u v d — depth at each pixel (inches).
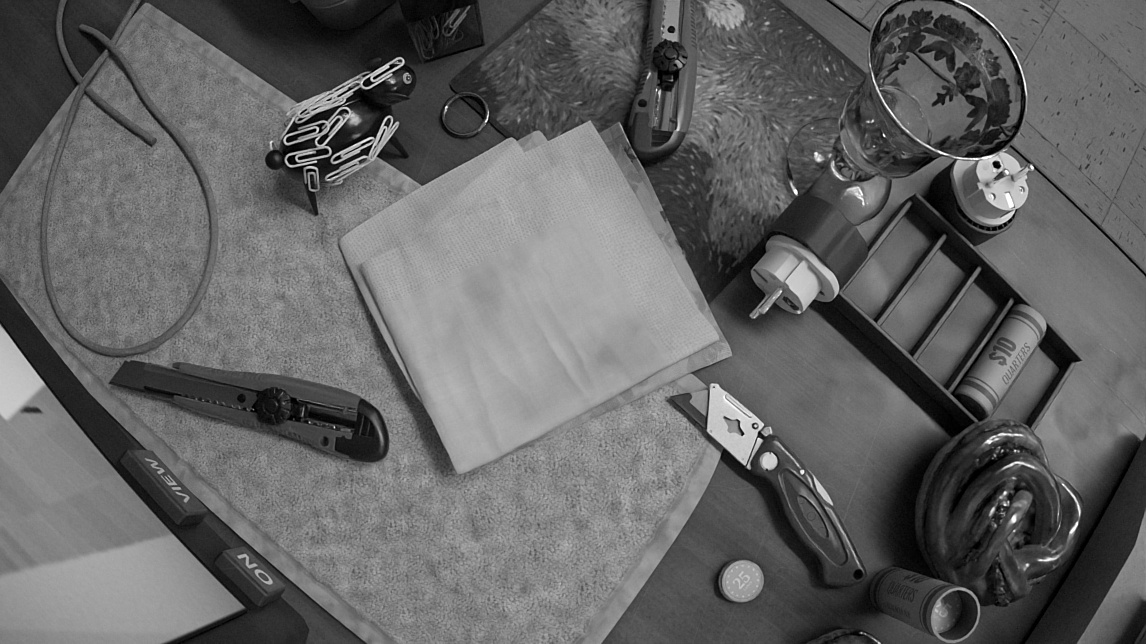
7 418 6.36
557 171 17.10
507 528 15.91
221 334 16.63
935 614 13.28
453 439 15.39
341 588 15.64
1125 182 48.46
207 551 7.93
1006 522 13.99
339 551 15.79
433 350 16.02
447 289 16.45
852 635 14.90
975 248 16.39
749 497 16.19
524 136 17.56
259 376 16.05
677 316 16.38
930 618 12.68
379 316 16.30
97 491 6.84
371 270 16.38
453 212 16.89
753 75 17.88
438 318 16.27
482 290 16.47
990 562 14.03
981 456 14.43
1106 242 17.28
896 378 16.65
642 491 16.05
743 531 16.06
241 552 8.19
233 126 17.55
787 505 15.64
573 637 15.49
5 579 4.46
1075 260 17.18
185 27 18.28
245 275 16.87
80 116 17.67
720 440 16.02
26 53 18.27
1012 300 16.42
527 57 17.94
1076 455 16.30
